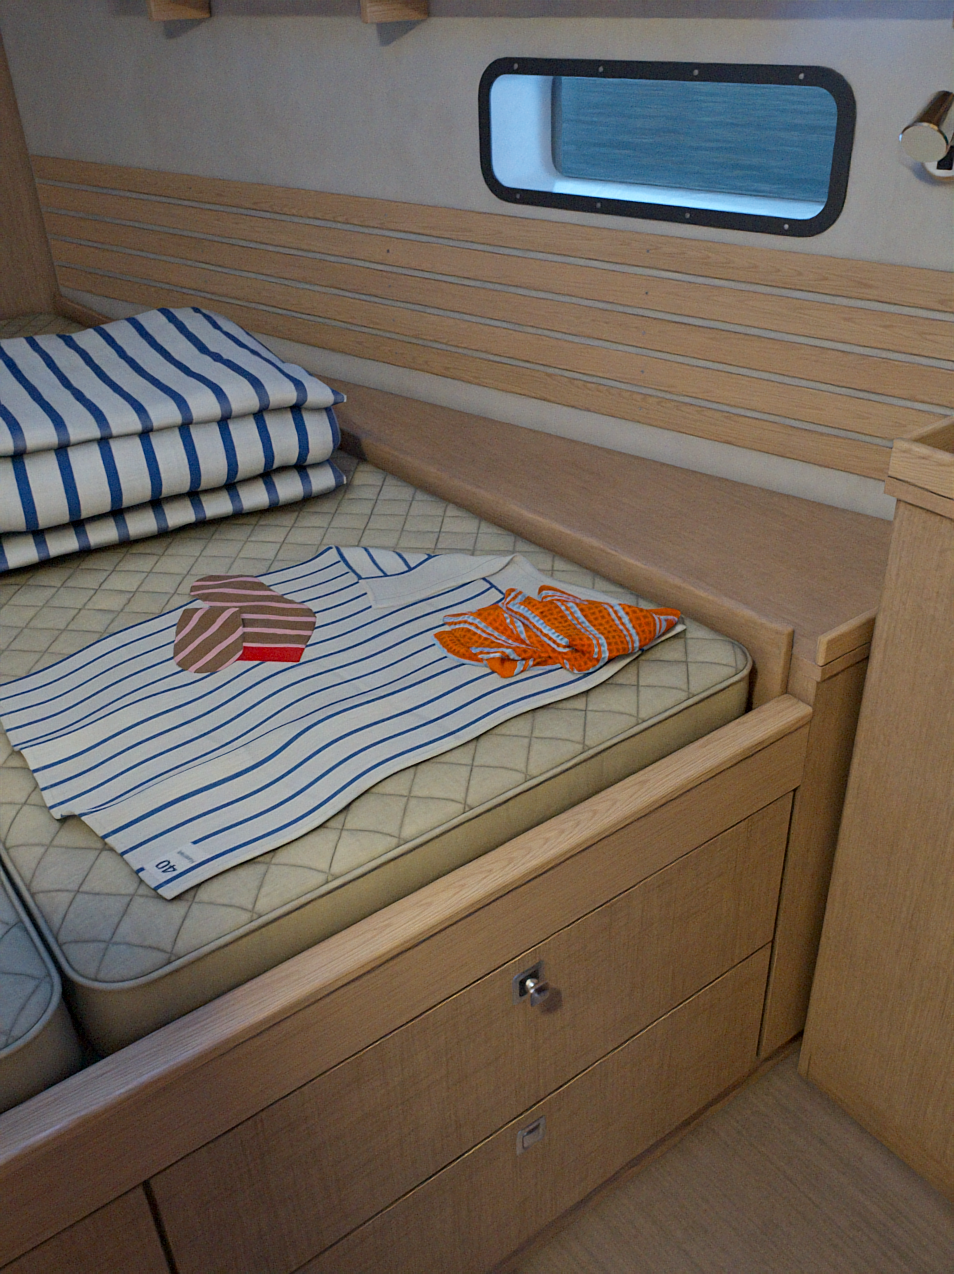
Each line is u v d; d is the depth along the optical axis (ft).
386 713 3.645
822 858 4.524
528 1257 4.520
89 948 2.871
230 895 3.008
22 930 2.960
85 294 8.008
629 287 5.140
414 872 3.268
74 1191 2.772
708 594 4.127
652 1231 4.602
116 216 7.348
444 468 5.481
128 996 2.834
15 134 7.616
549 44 4.901
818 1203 4.678
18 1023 2.691
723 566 4.532
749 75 4.399
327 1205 3.443
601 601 4.215
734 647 3.987
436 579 4.390
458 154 5.454
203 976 2.931
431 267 5.836
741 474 5.217
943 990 4.203
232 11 5.981
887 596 3.795
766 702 4.086
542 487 5.249
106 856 3.146
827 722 4.090
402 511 5.015
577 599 4.115
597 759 3.587
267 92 6.071
